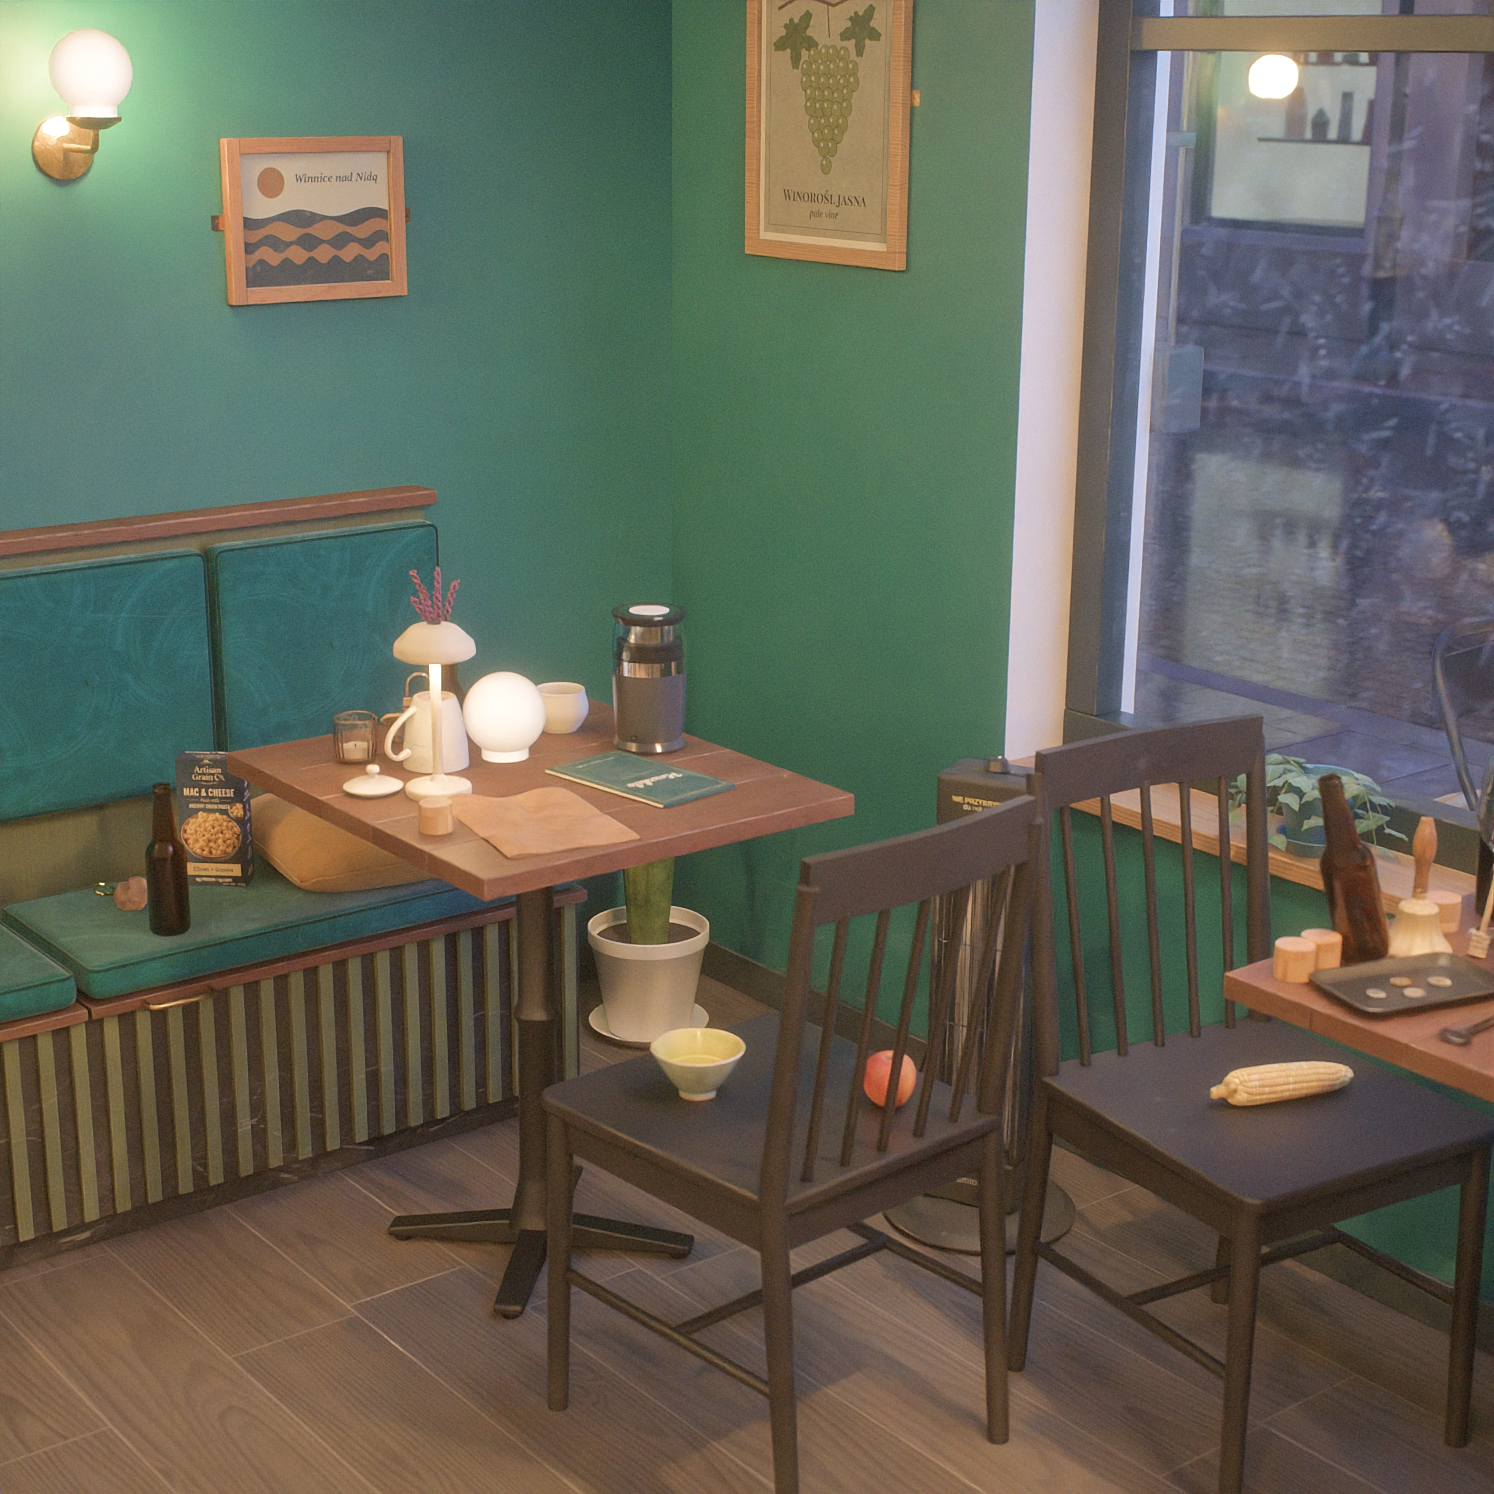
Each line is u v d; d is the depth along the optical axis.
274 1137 3.724
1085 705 3.960
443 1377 3.273
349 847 3.710
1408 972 2.696
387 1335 3.379
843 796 3.327
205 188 3.827
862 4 3.885
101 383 3.796
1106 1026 3.857
